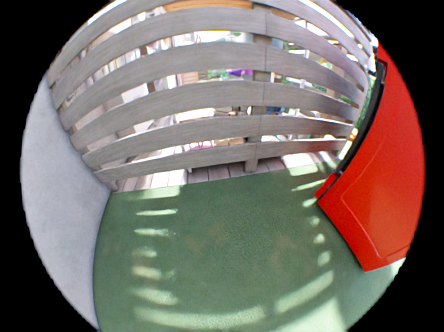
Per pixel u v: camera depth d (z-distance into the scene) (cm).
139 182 64.4
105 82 19.5
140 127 79.4
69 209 22.6
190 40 365.7
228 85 32.0
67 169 24.7
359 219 24.3
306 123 45.7
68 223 19.5
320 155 75.9
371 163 18.5
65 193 21.9
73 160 29.0
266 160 73.2
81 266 15.9
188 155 49.9
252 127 44.8
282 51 23.1
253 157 56.9
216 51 23.3
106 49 11.2
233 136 46.7
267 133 47.8
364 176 22.0
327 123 46.2
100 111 47.1
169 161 50.3
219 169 69.3
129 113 30.9
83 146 31.2
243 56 25.1
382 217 13.4
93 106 22.8
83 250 22.5
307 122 45.3
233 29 18.0
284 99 36.9
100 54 11.2
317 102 37.5
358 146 23.8
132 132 72.3
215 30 18.0
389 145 10.3
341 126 48.1
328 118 57.5
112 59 15.1
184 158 50.6
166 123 126.2
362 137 21.1
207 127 42.1
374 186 18.0
